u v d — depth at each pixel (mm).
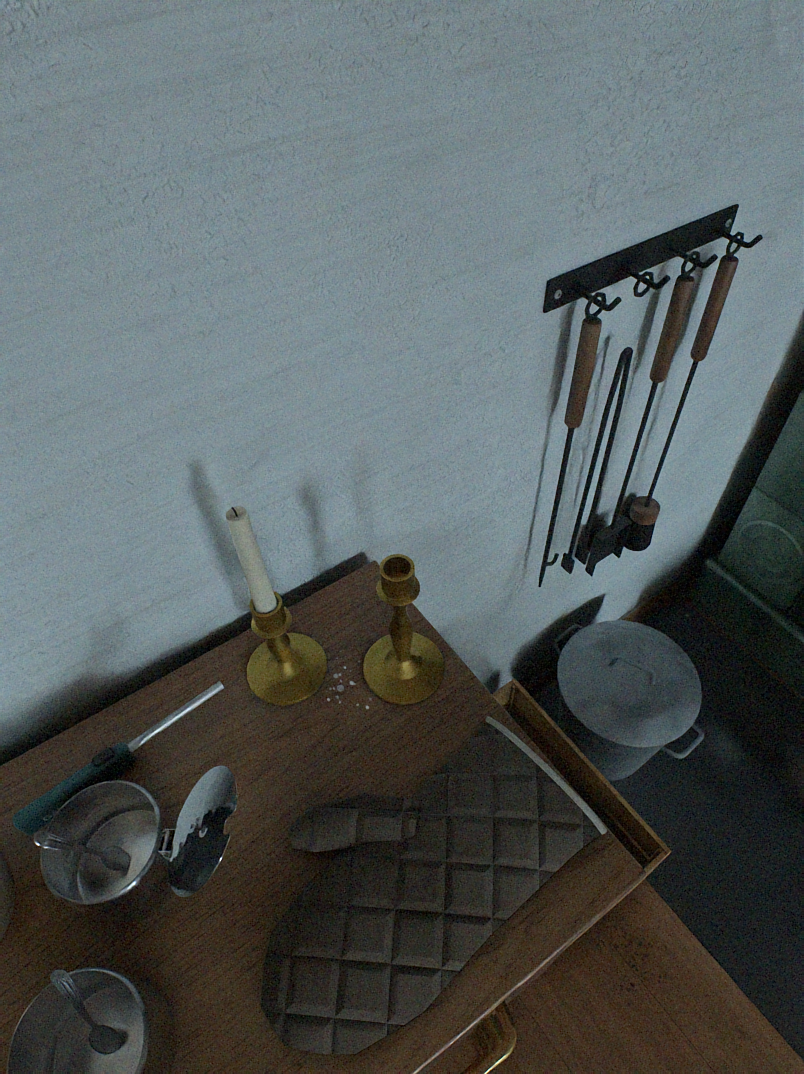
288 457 640
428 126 505
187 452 568
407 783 616
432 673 681
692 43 601
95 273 434
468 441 791
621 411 960
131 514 575
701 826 1310
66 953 532
